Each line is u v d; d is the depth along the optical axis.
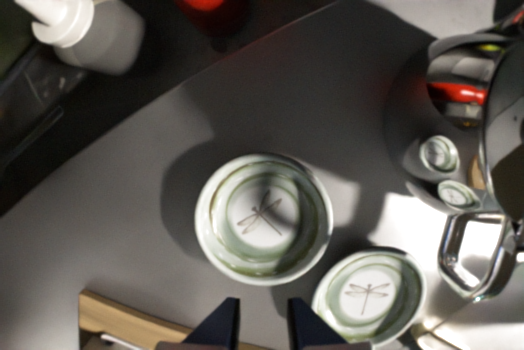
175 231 0.266
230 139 0.256
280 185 0.252
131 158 0.258
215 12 0.245
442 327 0.282
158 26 0.329
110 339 0.262
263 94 0.252
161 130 0.255
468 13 0.241
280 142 0.257
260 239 0.258
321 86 0.251
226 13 0.258
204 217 0.246
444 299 0.277
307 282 0.273
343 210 0.264
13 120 0.341
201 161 0.259
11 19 0.323
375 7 0.242
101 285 0.274
